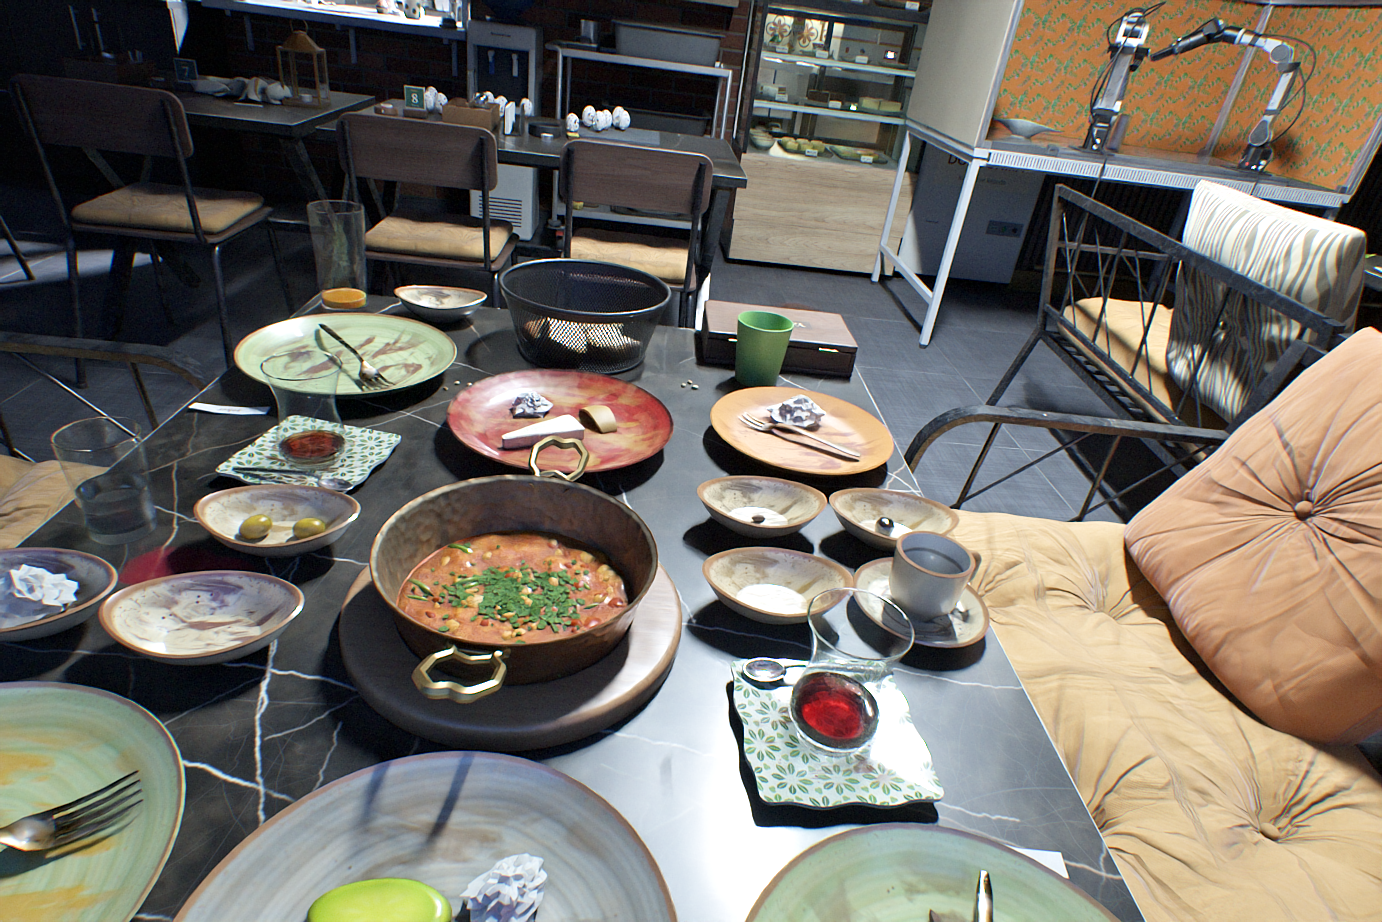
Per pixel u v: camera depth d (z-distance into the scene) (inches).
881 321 144.29
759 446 33.38
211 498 23.93
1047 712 37.17
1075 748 35.75
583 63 160.00
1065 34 143.83
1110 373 91.07
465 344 39.66
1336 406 39.92
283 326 36.62
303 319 37.44
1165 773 33.80
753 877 16.93
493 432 31.70
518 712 19.01
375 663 19.81
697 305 107.98
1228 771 35.00
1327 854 32.40
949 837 17.24
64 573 21.38
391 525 21.92
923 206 161.66
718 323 41.52
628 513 23.82
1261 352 65.02
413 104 98.48
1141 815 32.98
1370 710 34.98
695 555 26.65
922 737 20.89
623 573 23.92
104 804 16.25
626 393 35.14
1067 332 101.78
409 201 171.95
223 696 19.36
